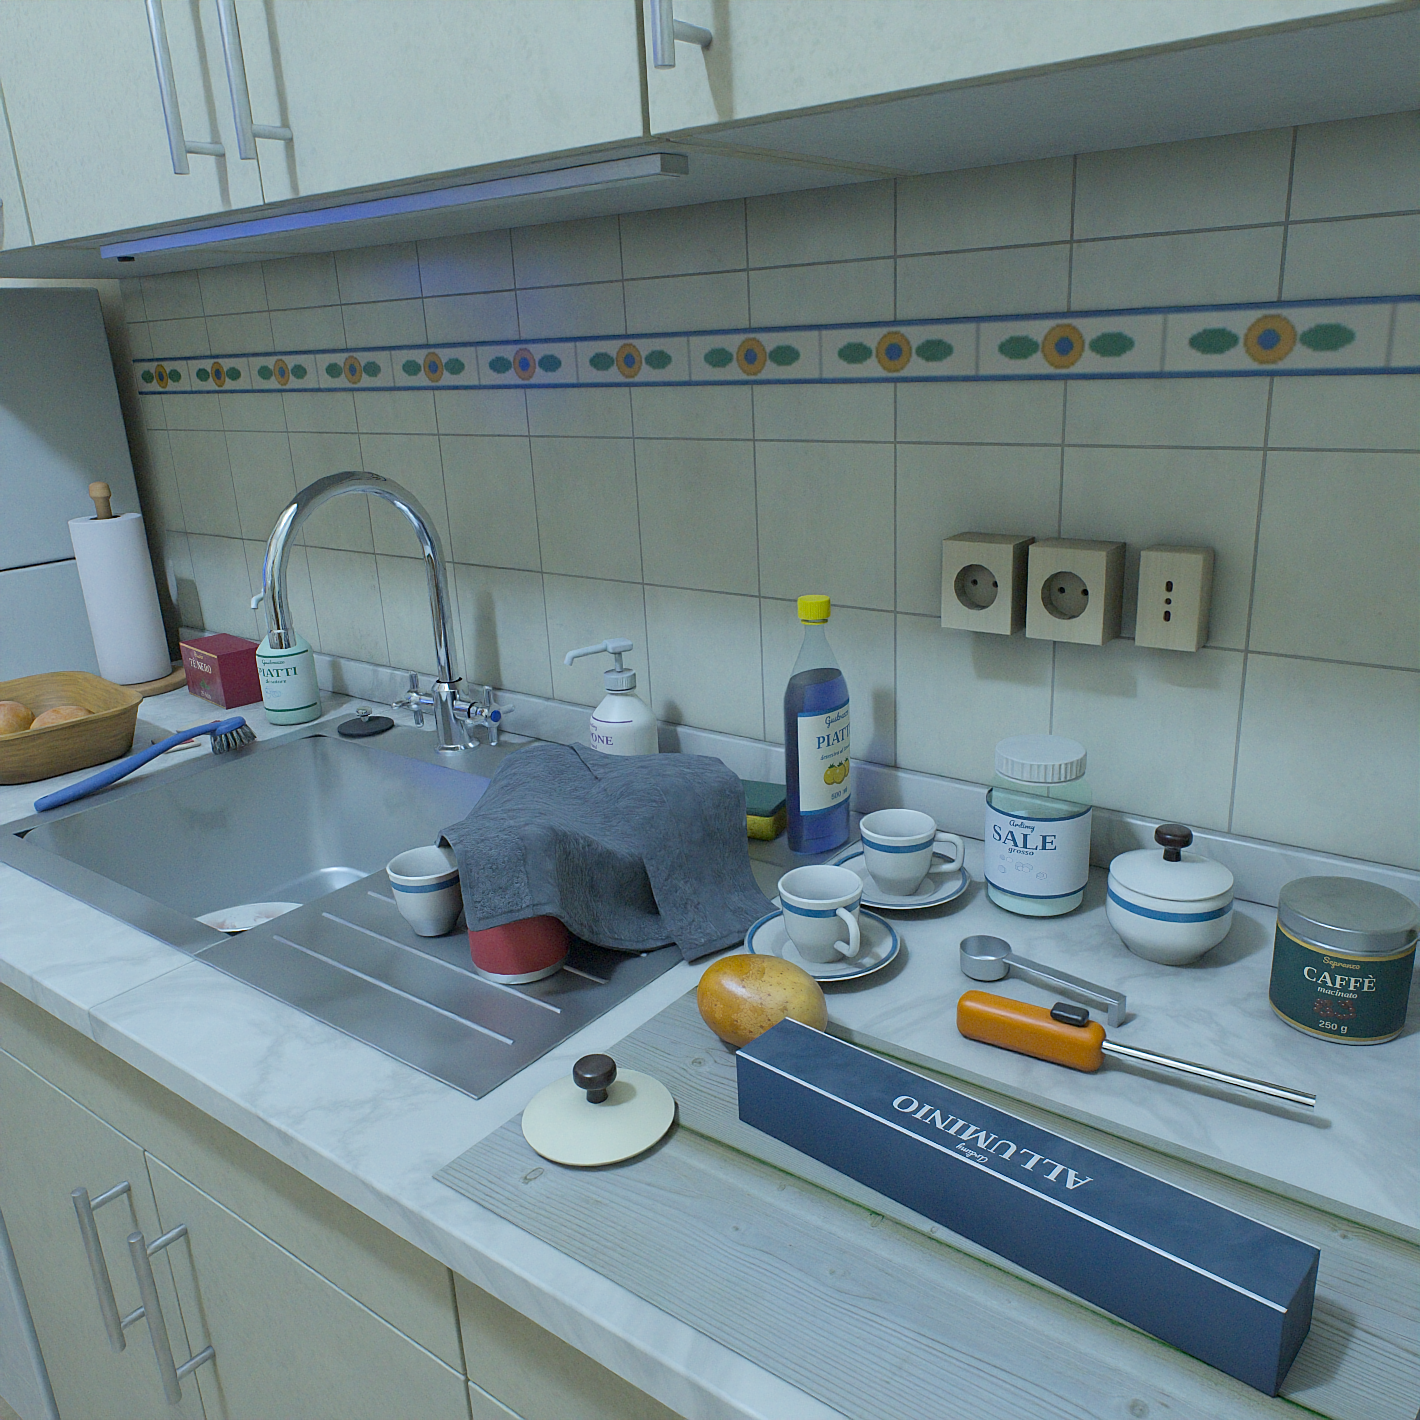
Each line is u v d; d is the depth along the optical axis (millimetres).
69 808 1249
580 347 1206
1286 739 895
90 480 1720
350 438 1476
